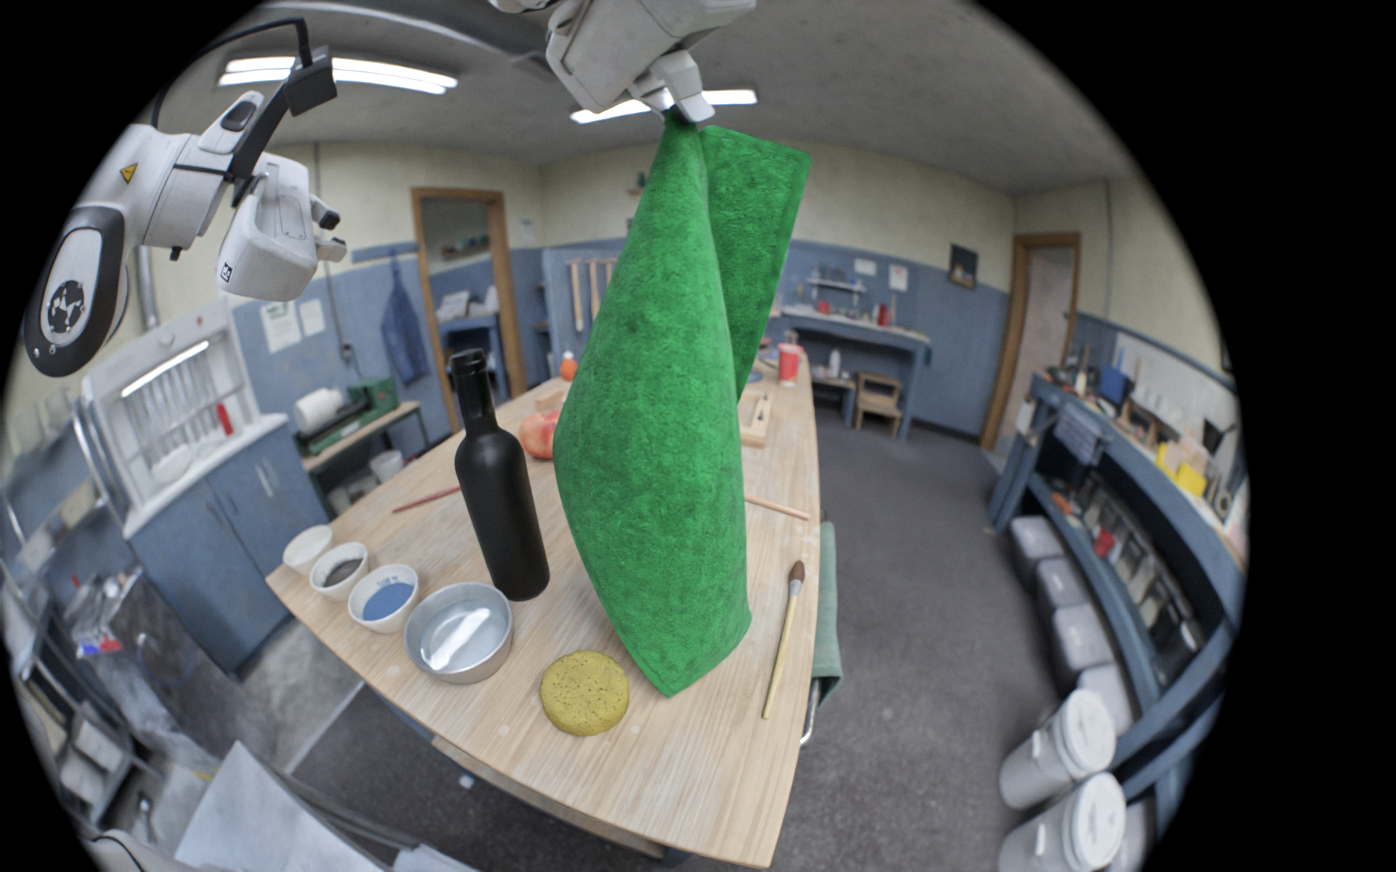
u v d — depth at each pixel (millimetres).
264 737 852
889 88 724
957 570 1443
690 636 272
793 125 1600
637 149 2404
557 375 1112
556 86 1218
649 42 83
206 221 95
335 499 2049
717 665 323
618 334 208
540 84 1168
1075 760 344
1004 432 2310
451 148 1851
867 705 1025
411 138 1461
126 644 367
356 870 223
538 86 1188
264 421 1213
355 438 1667
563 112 1600
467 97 1146
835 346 2857
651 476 229
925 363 2311
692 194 164
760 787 227
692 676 287
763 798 219
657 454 222
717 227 198
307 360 1629
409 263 2052
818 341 2903
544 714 293
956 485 2063
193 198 68
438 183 1934
